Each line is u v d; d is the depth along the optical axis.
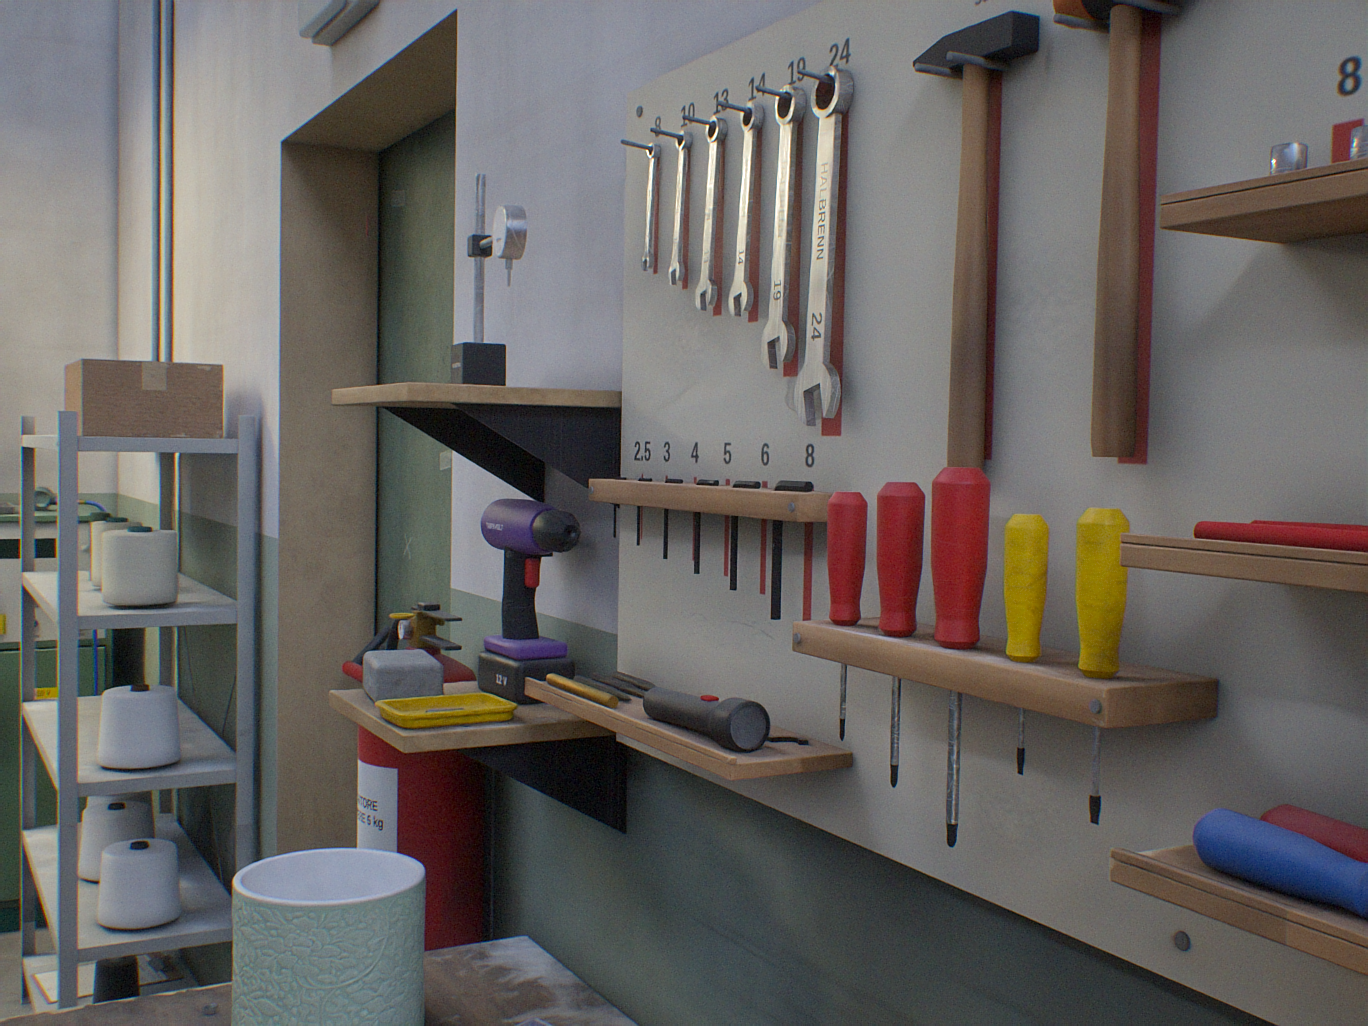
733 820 1.341
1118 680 0.795
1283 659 0.771
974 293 0.964
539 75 1.737
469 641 1.959
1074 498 0.908
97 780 2.948
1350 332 0.735
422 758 1.781
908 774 1.059
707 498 1.218
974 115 0.963
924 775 1.042
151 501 4.410
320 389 2.969
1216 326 0.810
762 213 1.233
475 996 1.577
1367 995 0.728
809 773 1.174
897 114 1.066
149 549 3.019
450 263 2.641
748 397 1.255
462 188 1.975
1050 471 0.927
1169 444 0.840
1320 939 0.624
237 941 1.423
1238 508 0.797
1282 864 0.667
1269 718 0.779
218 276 3.475
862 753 1.109
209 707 3.602
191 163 3.786
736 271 1.243
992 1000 1.024
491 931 1.885
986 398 0.981
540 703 1.581
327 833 3.020
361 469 3.018
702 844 1.393
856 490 1.114
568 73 1.662
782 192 1.183
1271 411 0.777
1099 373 0.850
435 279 2.715
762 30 1.232
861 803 1.110
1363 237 0.728
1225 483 0.805
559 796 1.498
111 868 3.042
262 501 3.068
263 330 3.052
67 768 2.911
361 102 2.558
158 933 3.037
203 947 3.688
